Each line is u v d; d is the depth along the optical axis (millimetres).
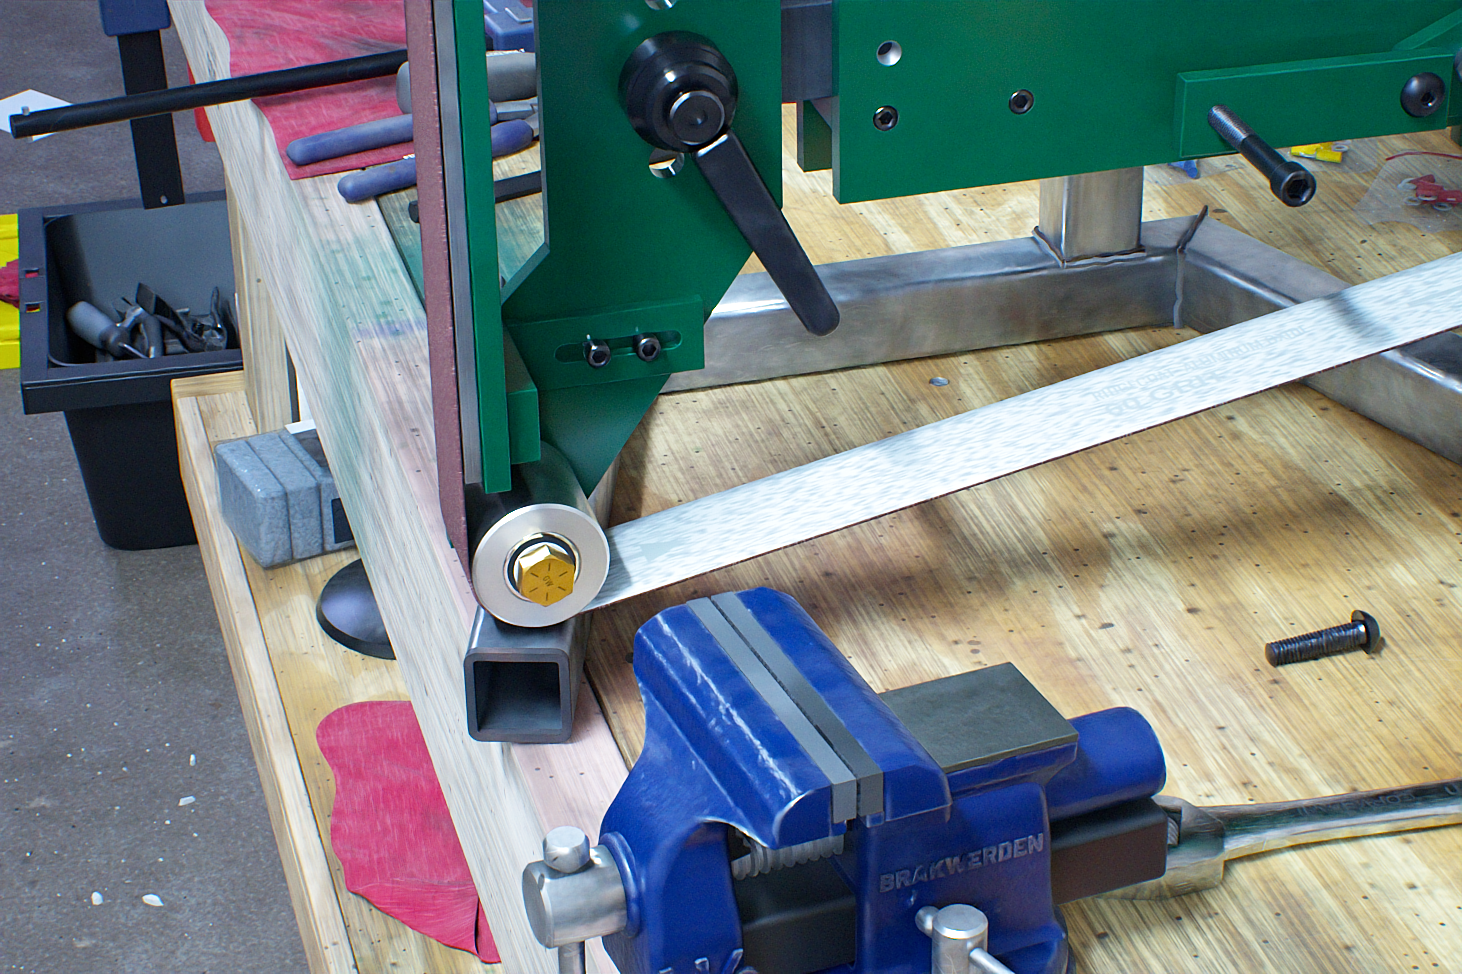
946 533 1336
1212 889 1116
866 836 1003
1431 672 1236
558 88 1169
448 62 1084
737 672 999
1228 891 1115
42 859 2721
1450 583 1294
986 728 1019
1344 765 1181
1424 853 1132
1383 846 1136
